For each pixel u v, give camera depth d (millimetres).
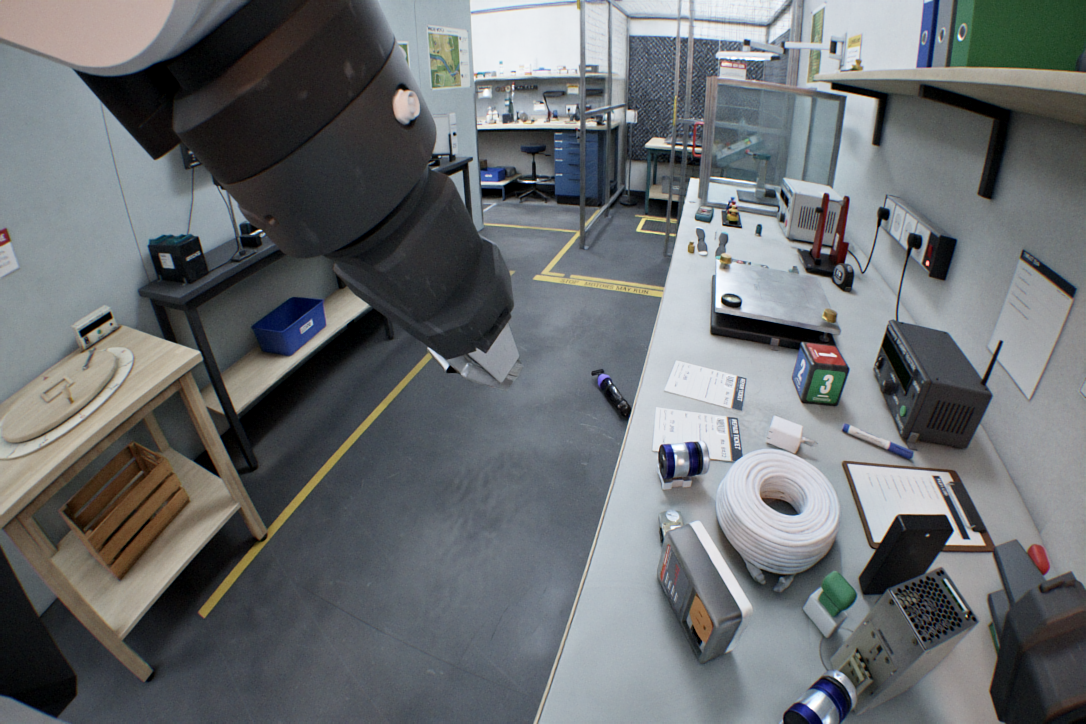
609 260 3841
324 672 1168
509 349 274
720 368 868
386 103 139
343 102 125
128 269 1449
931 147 949
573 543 1594
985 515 514
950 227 862
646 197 4937
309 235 152
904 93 1012
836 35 1806
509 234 4489
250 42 102
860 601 451
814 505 514
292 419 2177
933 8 529
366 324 3008
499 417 2184
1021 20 384
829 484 537
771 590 482
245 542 1540
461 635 1306
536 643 1287
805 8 2463
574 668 426
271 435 2071
